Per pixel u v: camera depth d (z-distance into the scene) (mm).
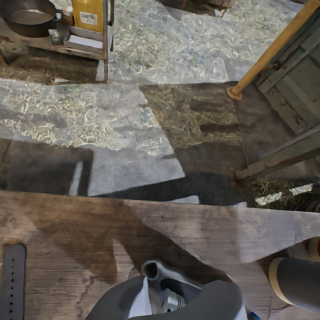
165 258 214
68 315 175
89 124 1255
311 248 253
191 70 1745
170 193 1159
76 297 182
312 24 1297
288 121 1626
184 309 98
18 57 1386
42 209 210
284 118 1649
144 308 143
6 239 191
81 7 1195
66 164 1103
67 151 1140
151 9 2072
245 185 1292
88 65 1499
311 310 188
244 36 2243
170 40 1887
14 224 198
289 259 224
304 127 1478
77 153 1148
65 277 187
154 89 1535
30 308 172
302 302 192
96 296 186
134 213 229
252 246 242
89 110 1311
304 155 852
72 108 1289
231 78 1812
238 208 261
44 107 1246
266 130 1592
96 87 1416
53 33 1154
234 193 1255
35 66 1383
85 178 1090
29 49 1443
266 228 257
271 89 1661
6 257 182
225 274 220
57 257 193
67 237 203
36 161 1074
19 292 173
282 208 1287
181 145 1337
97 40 1320
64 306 178
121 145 1235
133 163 1197
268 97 1724
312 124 1421
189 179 1230
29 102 1234
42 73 1368
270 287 224
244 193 1271
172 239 225
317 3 1021
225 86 1746
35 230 200
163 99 1507
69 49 1197
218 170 1309
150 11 2050
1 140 1086
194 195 1187
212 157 1348
